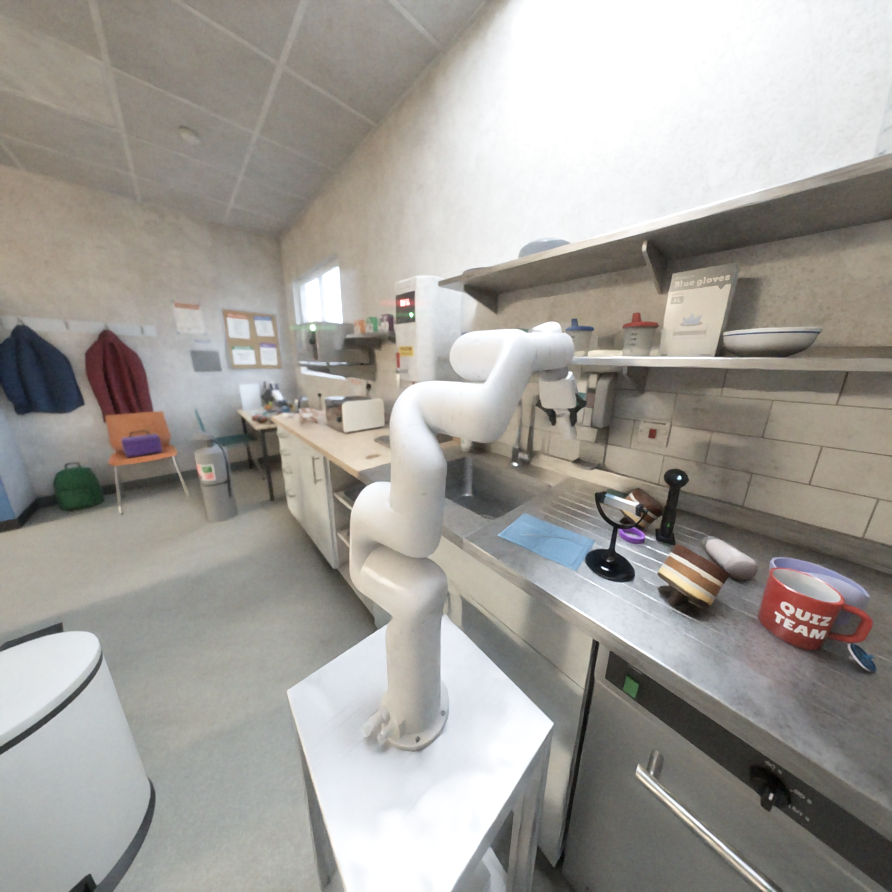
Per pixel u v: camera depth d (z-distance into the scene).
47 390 2.417
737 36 0.684
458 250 1.412
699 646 0.461
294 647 1.356
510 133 1.128
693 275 0.711
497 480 1.264
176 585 1.708
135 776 0.821
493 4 1.099
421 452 0.398
